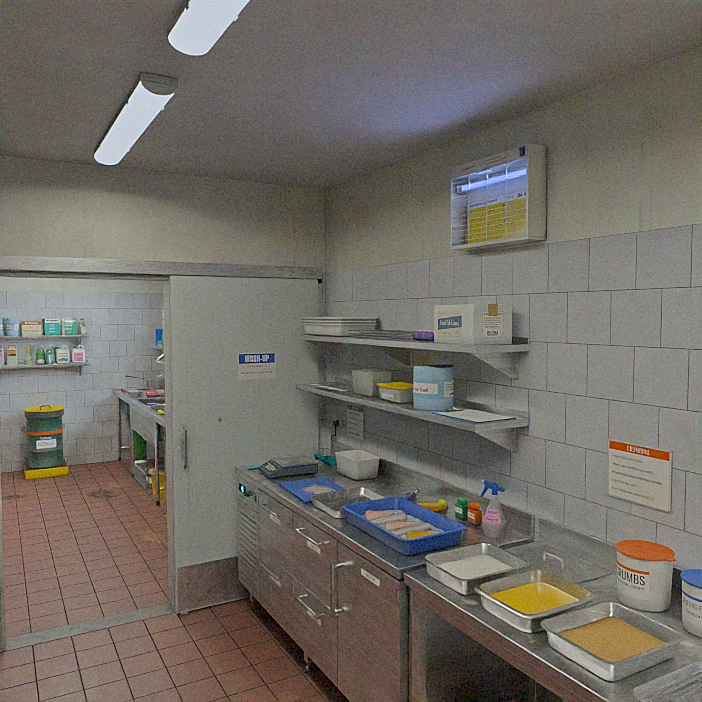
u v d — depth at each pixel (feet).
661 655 5.596
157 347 25.445
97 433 26.141
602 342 7.801
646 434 7.306
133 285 26.583
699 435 6.753
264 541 11.755
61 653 11.384
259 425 13.493
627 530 7.562
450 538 8.437
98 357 26.028
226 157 11.285
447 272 10.427
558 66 7.176
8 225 11.190
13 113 8.810
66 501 20.693
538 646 5.940
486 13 5.911
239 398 13.248
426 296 10.952
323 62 7.050
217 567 13.174
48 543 16.881
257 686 10.361
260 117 9.007
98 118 9.040
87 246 11.835
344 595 9.054
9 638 11.903
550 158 8.458
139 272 12.126
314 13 5.905
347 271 13.373
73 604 13.314
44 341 25.025
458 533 8.494
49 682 10.484
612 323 7.667
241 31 6.277
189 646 11.617
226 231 13.121
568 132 8.183
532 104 8.470
